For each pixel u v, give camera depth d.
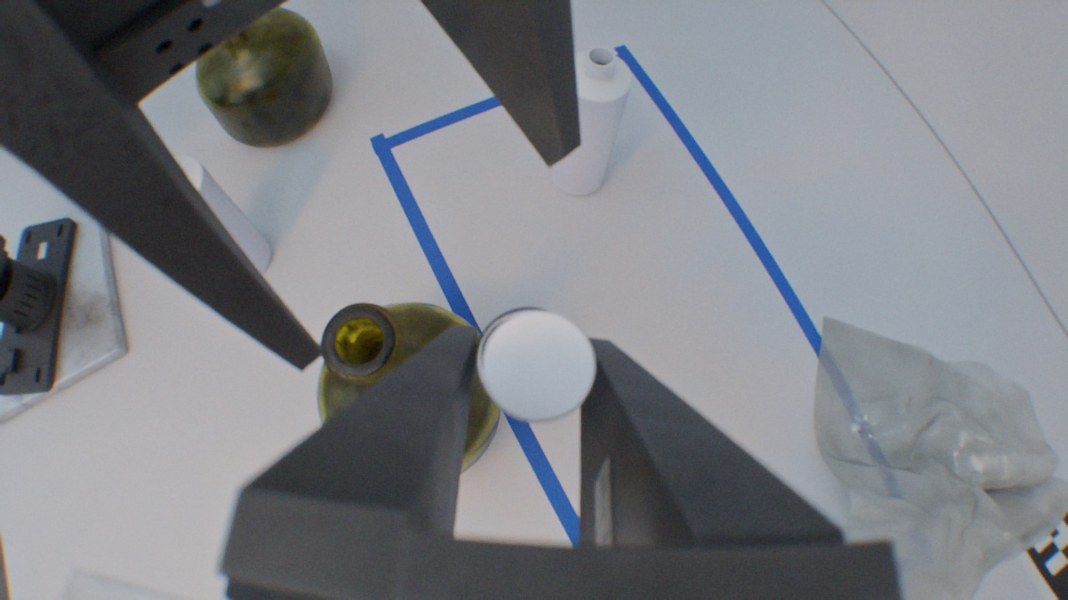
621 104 0.402
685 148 0.544
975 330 0.492
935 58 0.523
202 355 0.459
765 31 0.609
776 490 0.065
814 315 0.491
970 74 0.490
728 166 0.539
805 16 0.625
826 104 0.576
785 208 0.527
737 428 0.455
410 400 0.086
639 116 0.555
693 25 0.604
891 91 0.592
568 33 0.114
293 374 0.457
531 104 0.130
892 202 0.537
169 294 0.476
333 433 0.070
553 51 0.114
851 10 0.603
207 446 0.433
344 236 0.500
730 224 0.518
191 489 0.420
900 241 0.521
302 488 0.055
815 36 0.614
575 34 0.590
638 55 0.583
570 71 0.121
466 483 0.434
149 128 0.095
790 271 0.504
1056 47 0.400
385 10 0.597
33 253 0.456
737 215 0.521
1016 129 0.467
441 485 0.082
